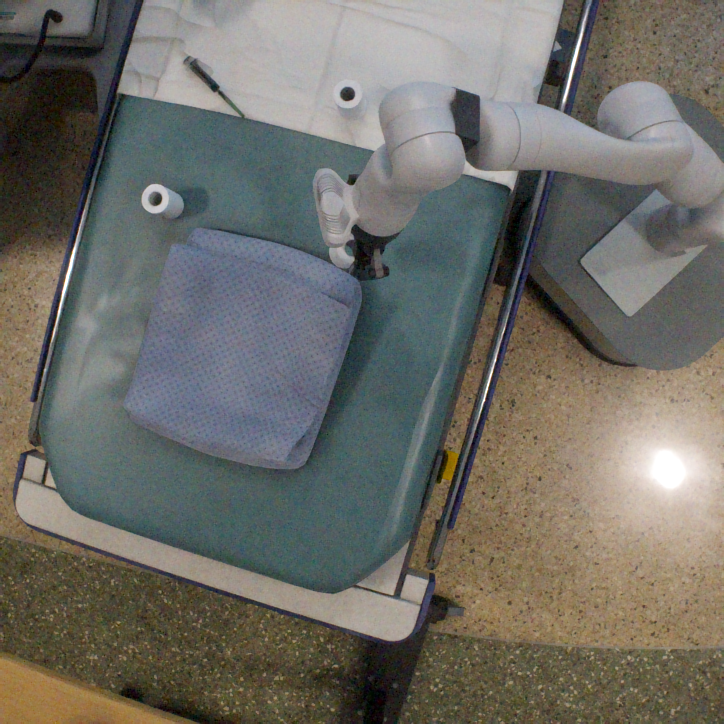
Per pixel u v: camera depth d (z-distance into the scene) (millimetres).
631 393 1837
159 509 1282
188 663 1981
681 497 1836
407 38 1204
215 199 1249
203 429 1217
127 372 1276
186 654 1980
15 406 1996
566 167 826
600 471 1853
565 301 1653
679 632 1850
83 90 1939
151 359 1219
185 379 1238
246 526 1269
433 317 1223
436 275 1220
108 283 1273
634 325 1540
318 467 1252
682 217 1307
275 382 1226
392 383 1234
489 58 1193
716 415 1819
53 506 1436
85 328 1281
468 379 1875
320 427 1249
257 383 1232
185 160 1251
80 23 1630
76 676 2016
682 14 1781
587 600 1870
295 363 1208
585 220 1541
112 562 1988
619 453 1847
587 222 1540
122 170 1262
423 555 1906
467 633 1904
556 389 1855
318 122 1224
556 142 791
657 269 1521
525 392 1863
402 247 1223
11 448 2003
